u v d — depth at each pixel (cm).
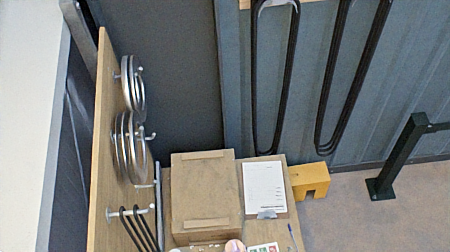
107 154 137.7
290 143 299.7
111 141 145.1
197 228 207.8
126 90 155.1
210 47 196.0
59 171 169.6
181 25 183.5
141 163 198.2
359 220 319.9
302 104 263.5
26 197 98.8
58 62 120.6
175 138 254.1
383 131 299.5
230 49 218.3
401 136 274.0
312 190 334.2
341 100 264.3
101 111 136.4
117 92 163.7
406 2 204.7
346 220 320.4
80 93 209.3
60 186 168.9
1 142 107.0
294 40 197.9
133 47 191.1
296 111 268.9
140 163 195.6
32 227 94.9
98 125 132.6
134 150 142.2
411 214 320.5
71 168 184.1
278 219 229.2
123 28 181.6
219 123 246.1
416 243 309.1
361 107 272.7
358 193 331.2
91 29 244.4
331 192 332.6
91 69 148.8
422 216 319.3
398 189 331.3
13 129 108.9
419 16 211.4
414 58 238.9
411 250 306.7
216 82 216.4
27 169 102.7
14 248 92.6
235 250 201.6
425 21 216.4
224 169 223.7
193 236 216.8
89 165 210.5
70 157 184.3
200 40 191.8
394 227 316.0
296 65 233.5
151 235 151.5
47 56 121.4
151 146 258.5
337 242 312.1
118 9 173.3
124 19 177.7
